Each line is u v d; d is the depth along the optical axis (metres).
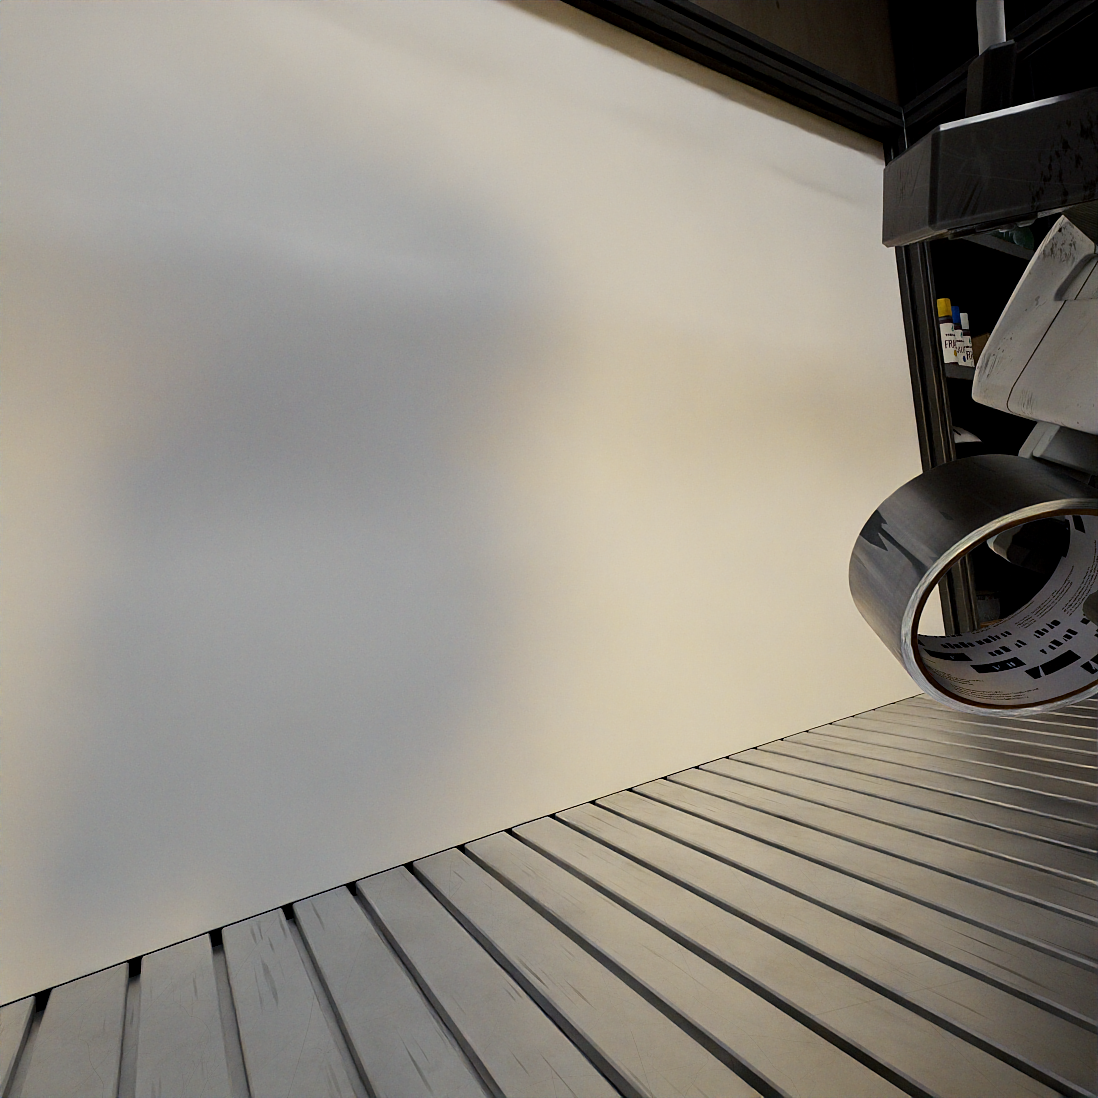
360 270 0.654
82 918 0.494
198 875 0.534
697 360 0.891
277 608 0.583
